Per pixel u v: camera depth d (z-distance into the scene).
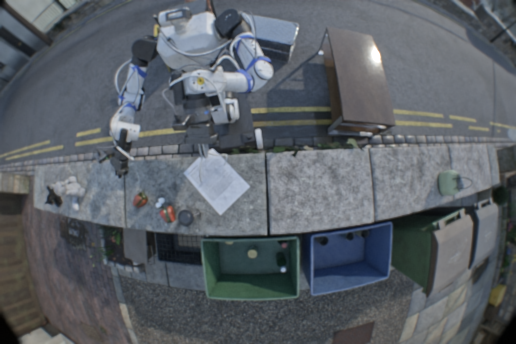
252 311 1.604
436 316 1.357
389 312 1.493
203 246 0.947
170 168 0.925
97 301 1.586
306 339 1.500
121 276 1.681
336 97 1.806
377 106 1.486
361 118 1.469
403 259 1.042
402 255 1.063
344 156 0.909
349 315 1.536
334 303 1.583
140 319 1.566
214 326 1.568
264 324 1.566
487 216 0.689
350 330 1.485
